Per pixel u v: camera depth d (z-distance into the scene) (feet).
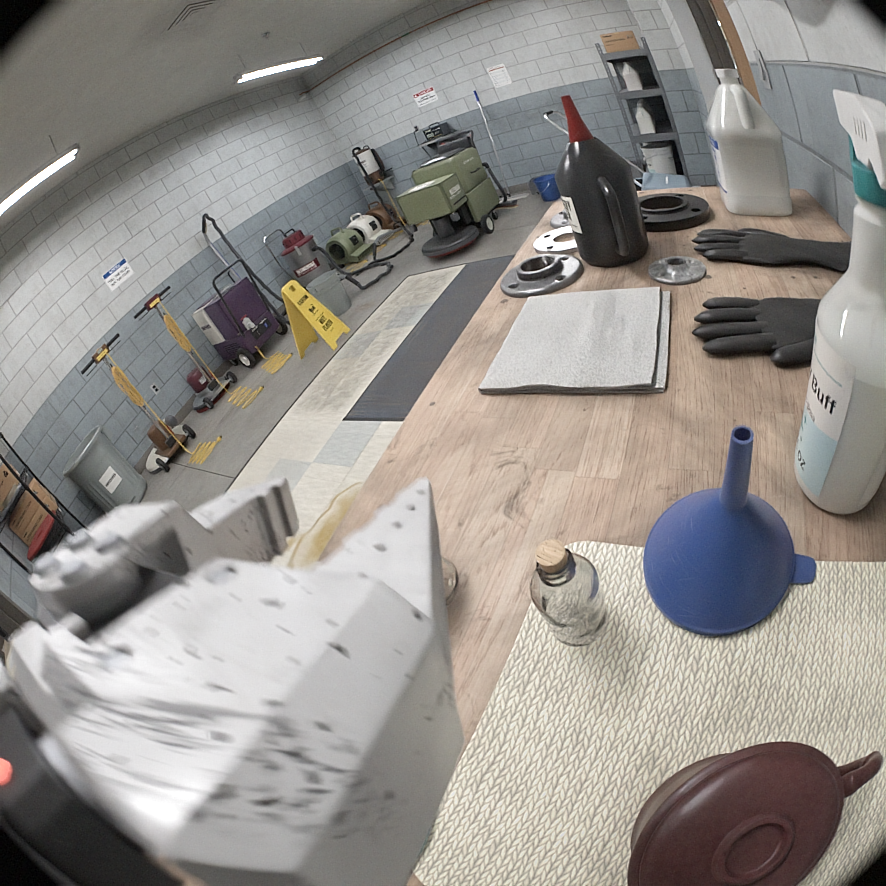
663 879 0.217
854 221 0.417
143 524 0.196
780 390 1.062
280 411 9.234
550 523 1.115
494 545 1.136
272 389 10.364
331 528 5.873
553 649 0.858
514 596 1.004
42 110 2.931
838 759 0.358
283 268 14.730
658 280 1.710
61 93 3.025
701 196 2.315
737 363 1.214
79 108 4.197
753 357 1.199
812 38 0.662
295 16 6.959
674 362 1.340
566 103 1.525
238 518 0.314
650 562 0.866
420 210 11.189
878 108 0.196
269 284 14.692
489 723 0.783
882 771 0.246
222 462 8.768
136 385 10.666
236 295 11.351
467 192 11.539
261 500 0.354
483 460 1.379
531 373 1.536
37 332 7.458
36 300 7.232
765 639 0.649
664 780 0.546
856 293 0.477
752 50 1.659
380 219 17.692
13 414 6.984
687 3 3.990
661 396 1.261
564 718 0.733
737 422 1.066
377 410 7.533
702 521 0.726
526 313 1.856
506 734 0.751
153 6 2.662
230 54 7.358
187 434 10.418
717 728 0.574
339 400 8.394
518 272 2.112
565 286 1.979
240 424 9.744
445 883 0.508
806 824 0.170
